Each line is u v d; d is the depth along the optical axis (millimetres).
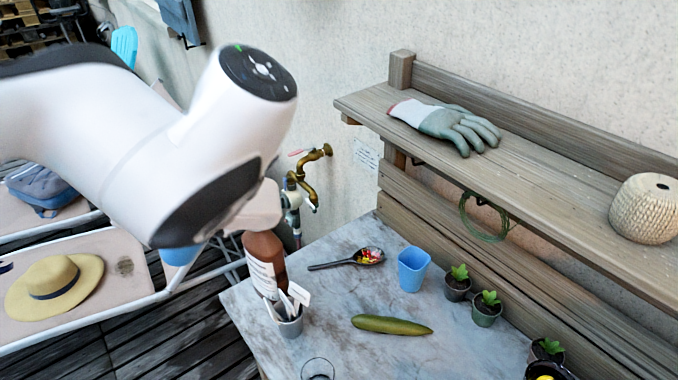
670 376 611
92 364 1712
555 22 622
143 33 3071
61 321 1511
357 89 1113
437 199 891
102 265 1726
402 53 845
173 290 1656
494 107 727
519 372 778
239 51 311
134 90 289
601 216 544
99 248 1842
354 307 905
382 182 1044
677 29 507
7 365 1721
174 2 1798
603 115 619
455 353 812
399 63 841
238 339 1799
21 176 2064
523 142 695
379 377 779
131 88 288
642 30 537
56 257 1630
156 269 2119
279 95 306
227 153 292
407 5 848
